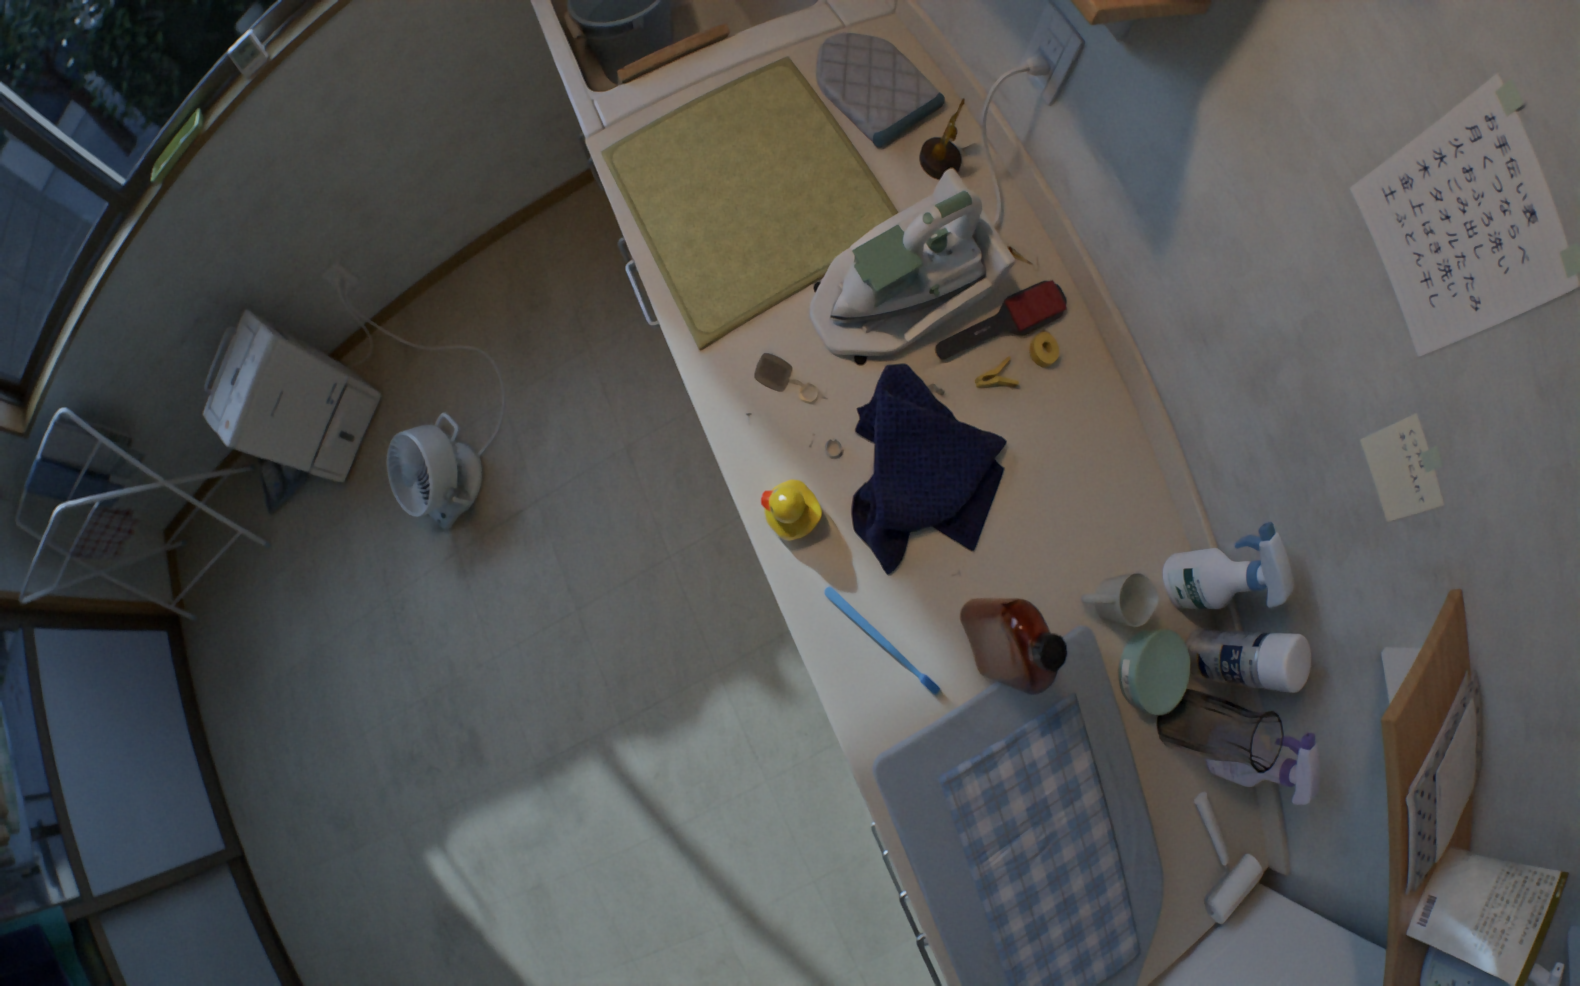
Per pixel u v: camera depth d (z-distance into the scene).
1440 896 0.206
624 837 1.498
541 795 1.512
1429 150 0.185
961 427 0.710
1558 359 0.109
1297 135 0.320
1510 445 0.184
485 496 1.606
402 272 1.550
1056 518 0.729
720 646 1.554
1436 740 0.250
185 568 1.596
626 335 1.651
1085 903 0.641
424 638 1.563
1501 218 0.135
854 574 0.725
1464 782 0.219
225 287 1.070
